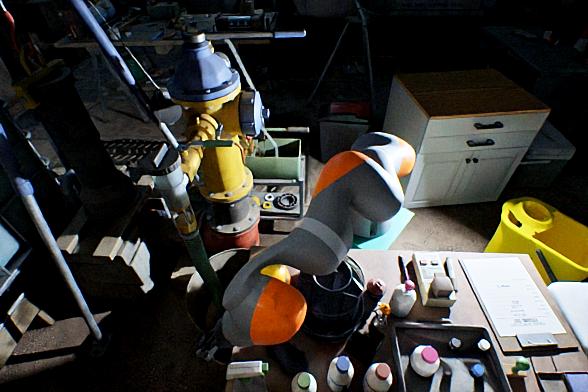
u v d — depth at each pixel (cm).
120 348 164.8
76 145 138.4
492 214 224.8
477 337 87.4
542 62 258.3
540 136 229.3
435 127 183.2
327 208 71.1
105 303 183.9
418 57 444.8
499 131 189.0
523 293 99.8
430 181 213.8
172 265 202.1
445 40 495.4
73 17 272.6
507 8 410.3
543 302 97.4
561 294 101.7
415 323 88.7
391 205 75.7
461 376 80.4
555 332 90.5
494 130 188.2
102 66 459.4
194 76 110.8
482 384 78.9
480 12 417.1
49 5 432.0
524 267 106.9
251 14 267.0
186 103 113.5
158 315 177.7
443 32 525.1
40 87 117.8
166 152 90.3
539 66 252.4
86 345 166.3
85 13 117.0
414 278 106.0
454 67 415.9
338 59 447.1
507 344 88.8
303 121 326.4
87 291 180.1
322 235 67.5
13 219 152.9
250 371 66.6
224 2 429.7
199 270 122.9
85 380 153.9
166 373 155.3
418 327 90.0
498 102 187.9
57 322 176.1
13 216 152.9
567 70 245.7
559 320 93.1
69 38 285.7
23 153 157.6
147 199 194.1
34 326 174.7
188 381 152.4
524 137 193.8
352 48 479.5
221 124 124.5
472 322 94.3
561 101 262.0
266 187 252.9
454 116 179.0
